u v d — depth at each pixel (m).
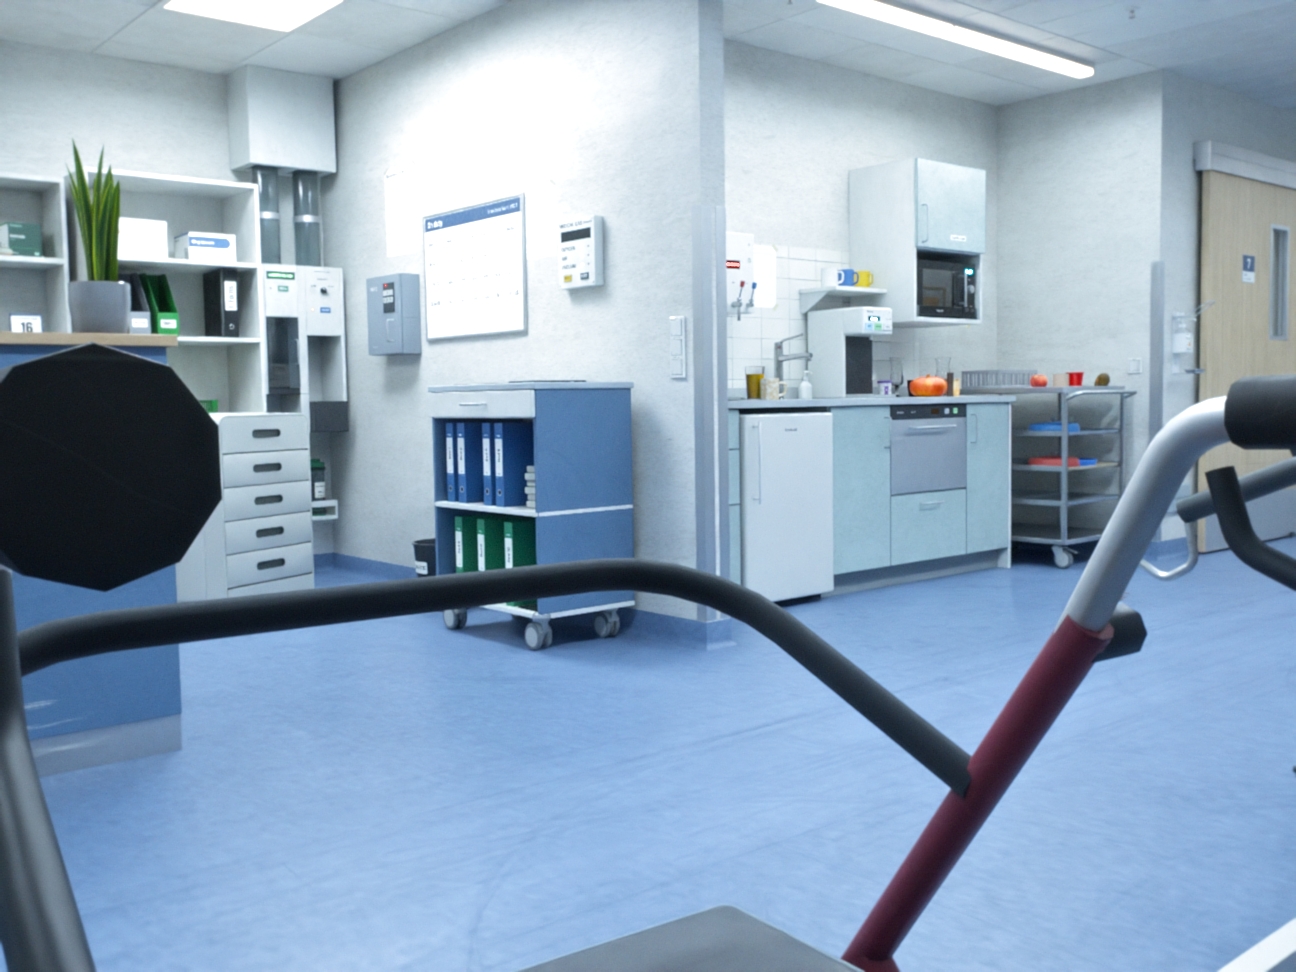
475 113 5.401
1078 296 6.844
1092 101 6.715
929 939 2.050
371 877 2.359
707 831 2.579
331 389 6.494
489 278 5.368
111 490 0.156
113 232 3.174
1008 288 7.182
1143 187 6.522
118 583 0.156
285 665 4.292
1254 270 7.025
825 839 2.521
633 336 4.659
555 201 4.988
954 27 5.506
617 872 2.363
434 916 2.175
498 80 5.251
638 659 4.294
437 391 4.807
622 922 2.137
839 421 5.478
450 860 2.439
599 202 4.771
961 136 6.958
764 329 5.981
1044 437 7.056
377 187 6.113
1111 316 6.701
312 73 6.215
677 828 2.600
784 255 6.051
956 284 6.311
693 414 4.426
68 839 2.594
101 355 0.155
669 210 4.463
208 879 2.362
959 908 2.172
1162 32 5.749
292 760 3.143
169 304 5.807
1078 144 6.793
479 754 3.169
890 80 6.532
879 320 5.946
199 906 2.235
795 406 5.250
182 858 2.474
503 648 4.524
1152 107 6.460
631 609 4.756
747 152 5.864
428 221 5.734
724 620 4.490
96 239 3.115
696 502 4.438
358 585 0.695
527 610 4.472
